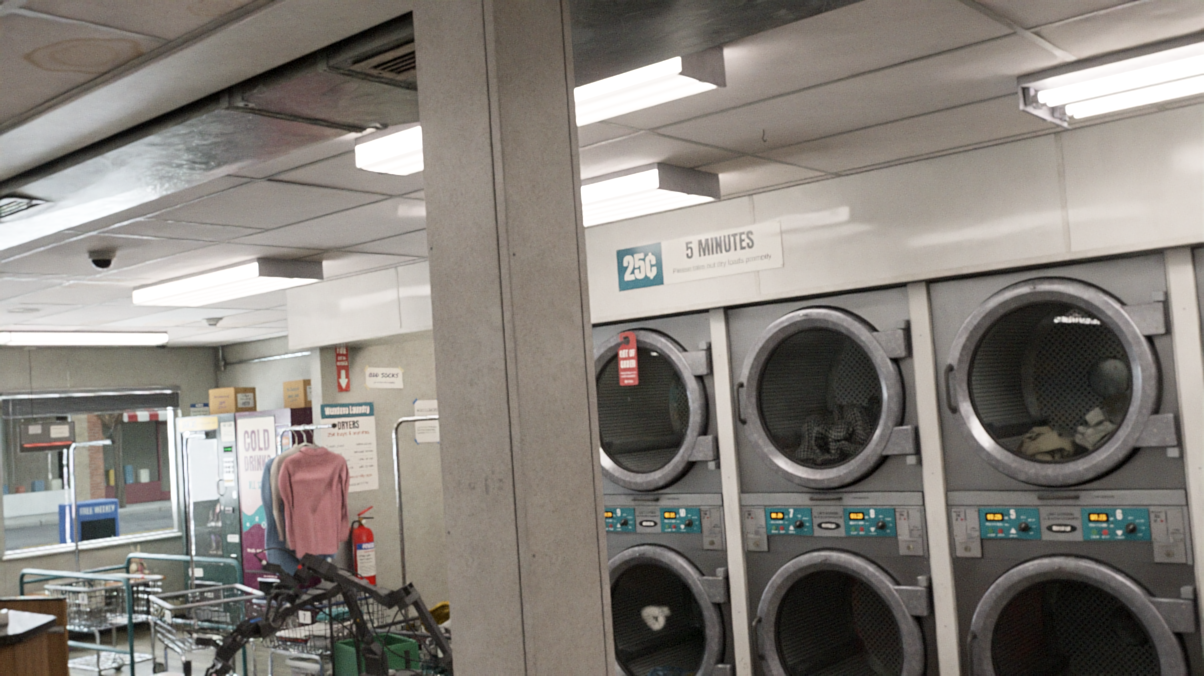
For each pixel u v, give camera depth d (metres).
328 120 2.565
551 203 1.669
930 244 4.506
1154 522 4.115
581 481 1.664
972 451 4.553
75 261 5.542
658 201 4.476
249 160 2.872
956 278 4.651
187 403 11.079
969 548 4.538
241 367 11.067
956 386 4.538
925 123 3.904
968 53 3.116
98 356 10.458
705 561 5.371
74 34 2.023
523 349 1.597
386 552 7.510
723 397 5.275
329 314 6.940
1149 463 4.137
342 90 2.345
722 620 5.307
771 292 4.967
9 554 9.801
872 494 4.816
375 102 2.449
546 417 1.620
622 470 5.648
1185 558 4.050
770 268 4.966
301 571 3.569
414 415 7.792
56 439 9.994
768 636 5.104
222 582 9.750
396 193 4.470
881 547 4.803
